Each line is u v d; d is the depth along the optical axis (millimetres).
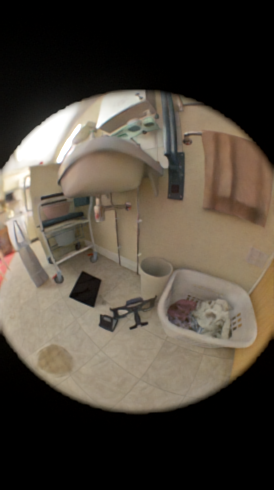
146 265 631
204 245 449
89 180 219
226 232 346
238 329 191
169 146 207
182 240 520
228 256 375
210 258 450
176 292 535
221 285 390
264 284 191
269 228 157
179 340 343
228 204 253
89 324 415
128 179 277
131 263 852
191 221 445
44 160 985
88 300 488
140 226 654
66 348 243
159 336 380
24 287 475
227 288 369
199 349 267
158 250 648
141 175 313
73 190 269
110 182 251
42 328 275
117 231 768
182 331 216
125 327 430
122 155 196
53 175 598
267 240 182
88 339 333
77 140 482
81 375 141
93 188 267
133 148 184
